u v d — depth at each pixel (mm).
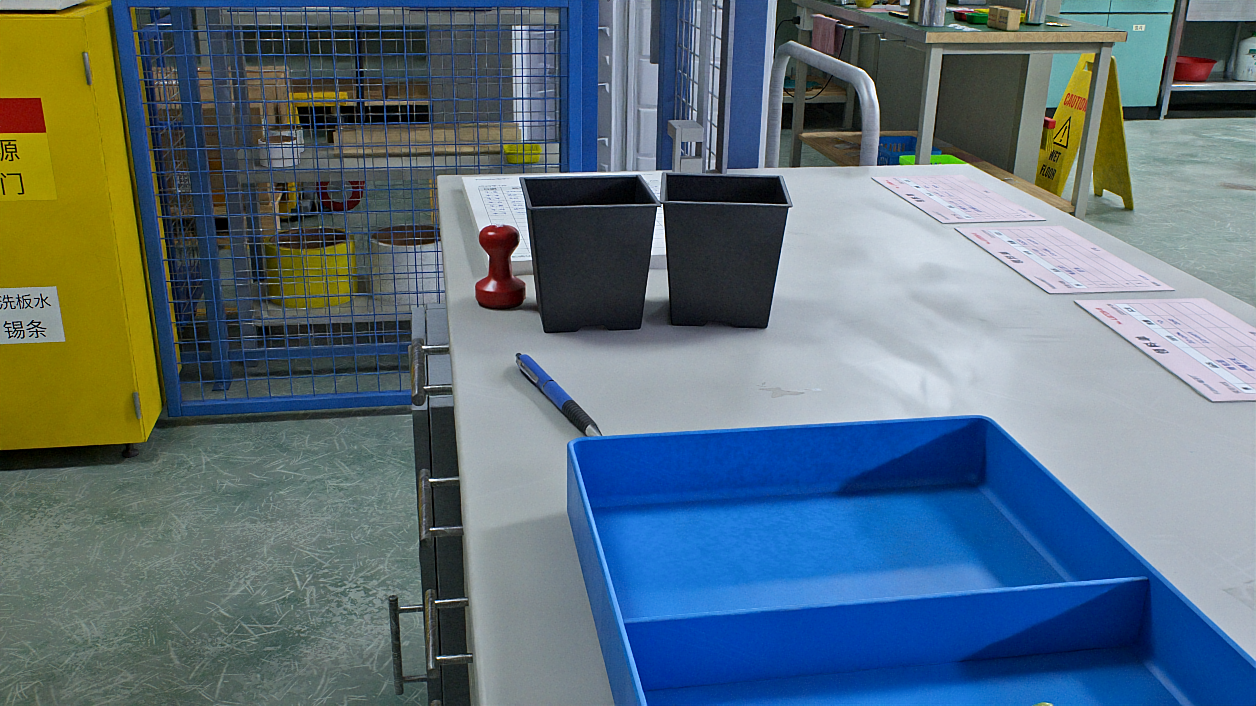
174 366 2685
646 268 805
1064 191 5089
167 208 2923
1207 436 677
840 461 599
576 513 537
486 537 560
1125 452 656
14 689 1849
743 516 574
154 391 2653
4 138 2267
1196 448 662
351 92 5909
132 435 2527
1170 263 4108
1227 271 4030
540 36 3927
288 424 2772
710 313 829
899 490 602
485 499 594
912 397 723
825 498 593
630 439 574
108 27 2402
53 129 2276
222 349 2953
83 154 2302
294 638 1986
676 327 833
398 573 2179
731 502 587
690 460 584
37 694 1839
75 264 2377
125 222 2466
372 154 2858
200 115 2746
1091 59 4701
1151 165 5613
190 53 2688
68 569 2174
